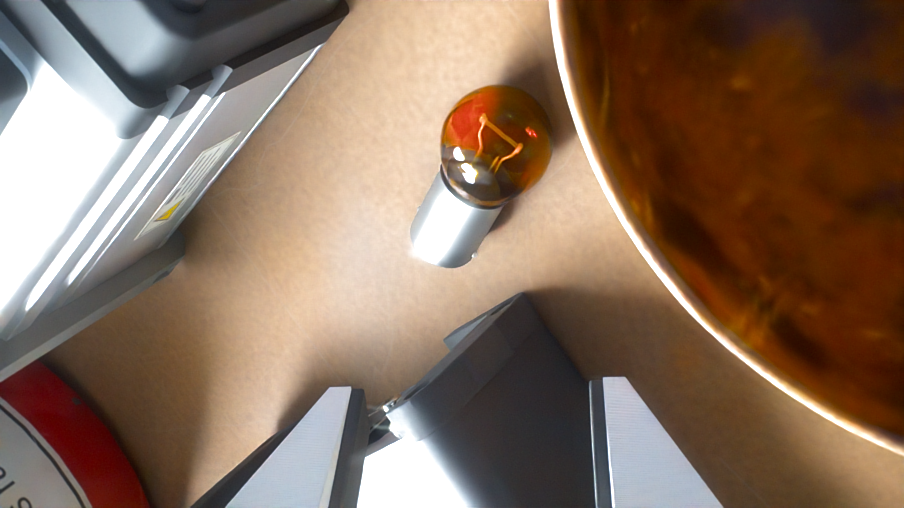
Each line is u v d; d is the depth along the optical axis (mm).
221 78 249
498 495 257
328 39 288
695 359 273
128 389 384
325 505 171
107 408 393
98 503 381
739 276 202
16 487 365
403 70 281
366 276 313
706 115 211
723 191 210
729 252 204
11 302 269
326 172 305
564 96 262
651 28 205
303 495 169
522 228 282
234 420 364
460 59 272
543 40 259
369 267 311
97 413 397
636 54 203
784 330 196
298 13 257
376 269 310
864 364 197
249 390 355
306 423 185
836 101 217
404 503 267
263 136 311
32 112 239
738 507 284
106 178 244
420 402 255
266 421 357
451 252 277
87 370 390
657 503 161
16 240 256
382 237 305
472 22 266
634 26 202
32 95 238
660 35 207
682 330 272
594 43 191
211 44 231
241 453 369
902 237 213
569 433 277
